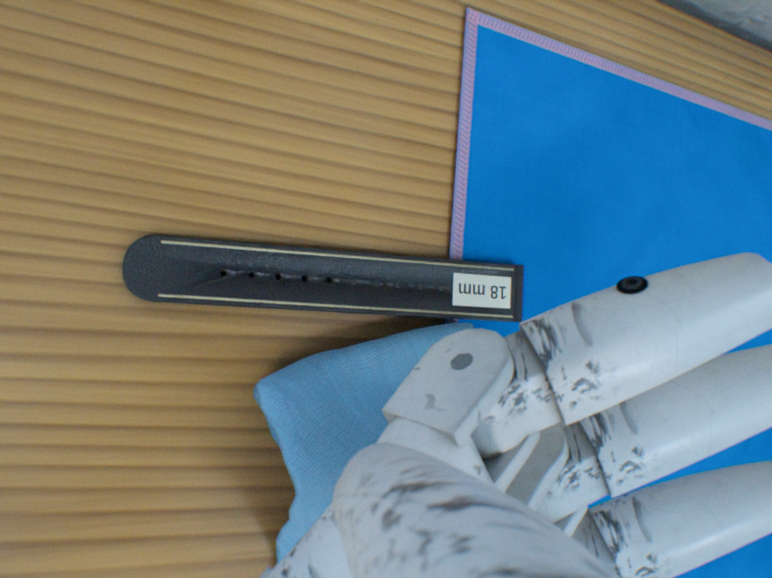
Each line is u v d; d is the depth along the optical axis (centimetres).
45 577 14.0
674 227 23.8
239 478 16.0
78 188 14.4
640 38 23.3
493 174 19.8
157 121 15.3
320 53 17.3
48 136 14.2
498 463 7.8
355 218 17.7
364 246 17.8
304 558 6.4
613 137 22.4
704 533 9.3
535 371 7.5
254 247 16.0
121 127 14.9
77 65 14.5
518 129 20.3
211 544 15.7
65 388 14.2
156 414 15.1
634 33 23.2
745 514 9.3
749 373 8.5
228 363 16.0
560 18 21.5
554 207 21.0
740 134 25.8
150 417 15.1
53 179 14.2
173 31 15.5
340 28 17.6
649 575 9.5
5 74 13.8
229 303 15.7
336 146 17.5
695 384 8.6
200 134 15.7
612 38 22.6
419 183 18.7
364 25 18.0
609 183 22.2
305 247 16.6
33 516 13.9
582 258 21.5
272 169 16.6
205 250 15.4
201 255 15.4
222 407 15.9
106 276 14.7
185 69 15.6
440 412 7.2
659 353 7.4
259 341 16.3
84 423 14.4
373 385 16.6
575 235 21.4
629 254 22.6
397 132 18.4
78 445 14.3
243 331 16.2
